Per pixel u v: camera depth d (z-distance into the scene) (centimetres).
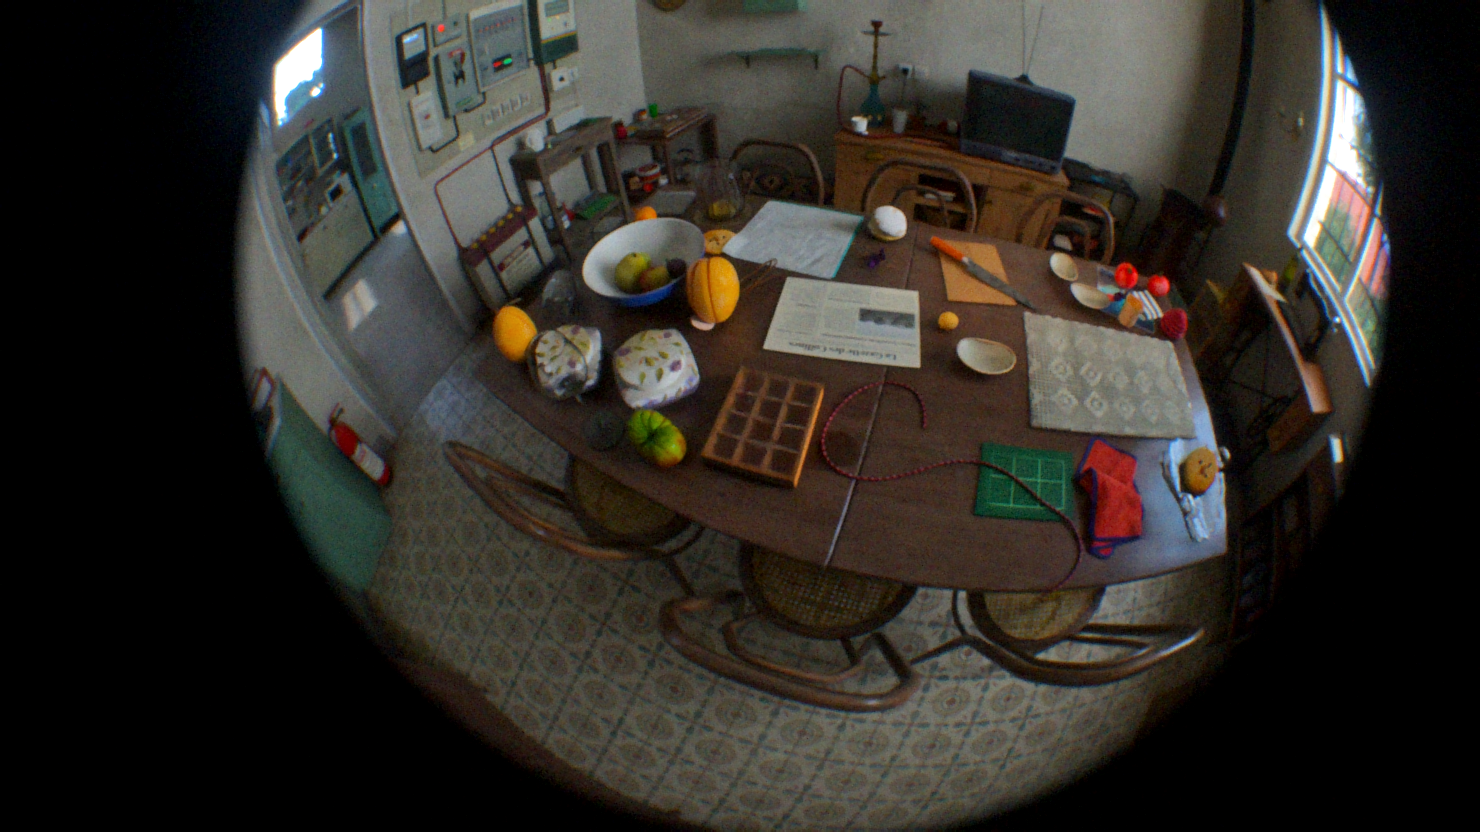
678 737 39.7
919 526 46.0
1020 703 43.7
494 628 51.9
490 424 124.5
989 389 64.5
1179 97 142.9
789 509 48.9
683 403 62.9
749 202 116.6
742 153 282.5
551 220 202.4
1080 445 52.6
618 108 250.4
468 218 151.2
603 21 203.1
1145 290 83.8
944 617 79.4
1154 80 146.9
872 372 68.7
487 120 143.3
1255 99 89.2
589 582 82.8
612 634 69.0
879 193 216.4
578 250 229.4
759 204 115.5
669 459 49.3
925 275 89.9
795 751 40.1
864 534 45.6
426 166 114.5
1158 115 158.4
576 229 208.7
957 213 235.4
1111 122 178.0
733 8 213.3
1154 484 42.1
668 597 84.8
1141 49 140.0
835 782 27.0
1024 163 176.9
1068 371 65.4
